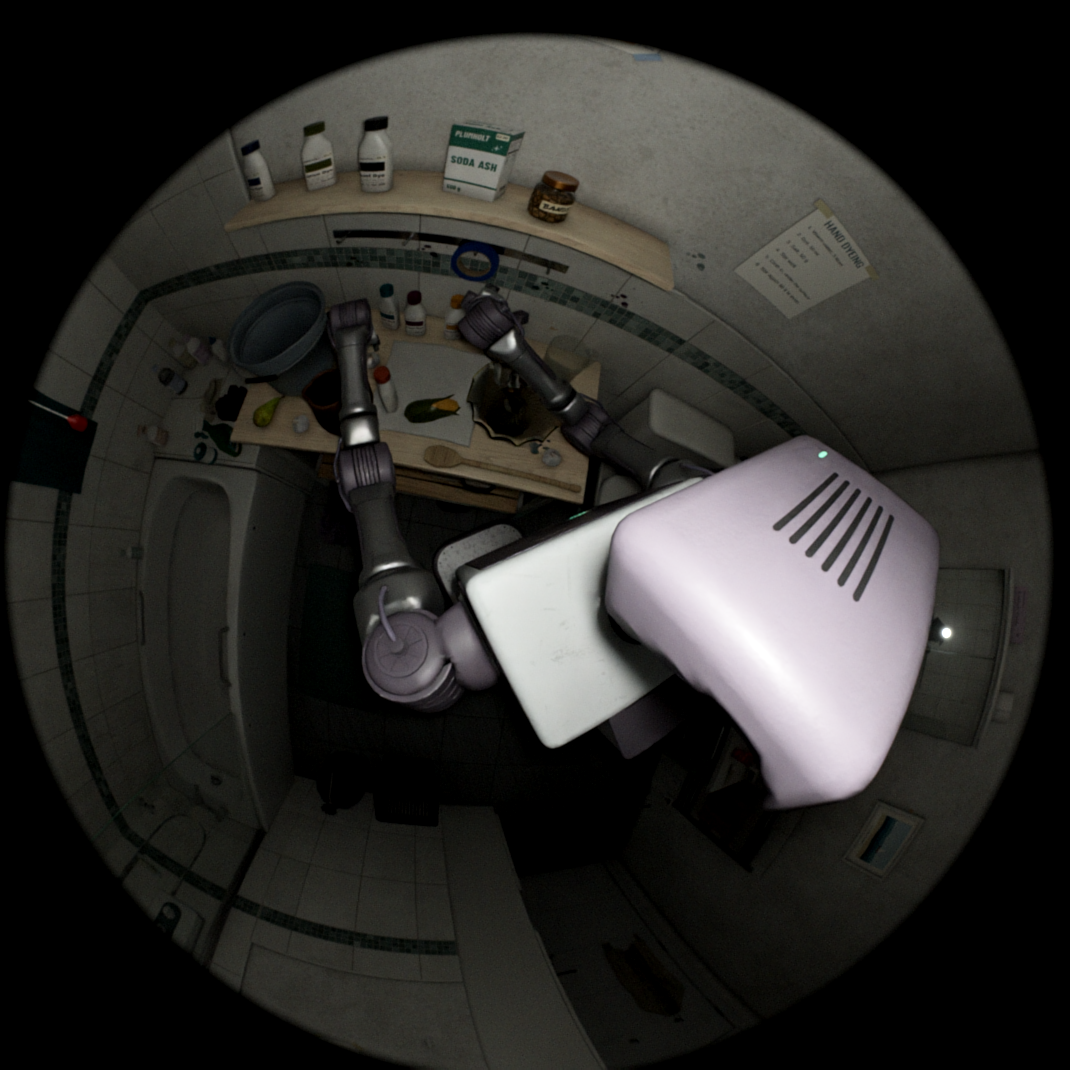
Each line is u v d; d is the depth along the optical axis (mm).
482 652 287
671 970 623
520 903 879
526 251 505
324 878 700
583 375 891
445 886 898
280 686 1216
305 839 876
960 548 417
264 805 826
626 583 112
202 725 969
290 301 487
